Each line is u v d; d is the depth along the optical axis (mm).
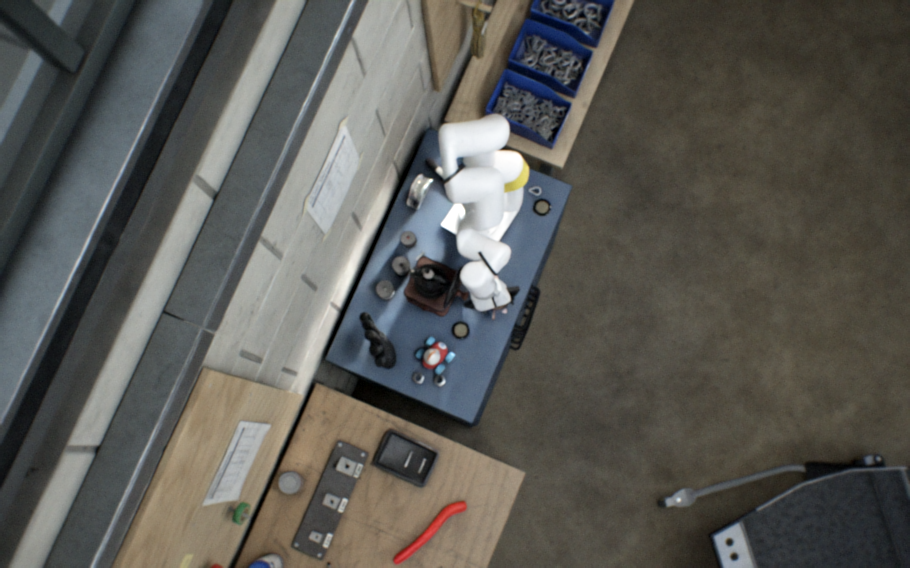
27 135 1333
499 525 2896
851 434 3772
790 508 3040
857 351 3815
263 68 1609
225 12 1491
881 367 3803
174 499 2032
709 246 3895
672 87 3991
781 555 3022
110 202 1373
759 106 3966
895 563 3006
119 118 1379
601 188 3944
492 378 3100
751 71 3987
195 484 2139
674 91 3988
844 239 3877
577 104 3251
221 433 2175
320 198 2253
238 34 1549
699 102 3978
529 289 3074
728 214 3909
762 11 4020
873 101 3950
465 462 2925
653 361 3840
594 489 3781
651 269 3891
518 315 3060
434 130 3040
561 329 3872
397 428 2947
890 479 3041
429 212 3004
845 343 3821
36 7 1204
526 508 3781
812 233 3886
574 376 3844
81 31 1351
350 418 2957
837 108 3952
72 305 1437
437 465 2927
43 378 1423
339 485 2918
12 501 1455
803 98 3963
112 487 1570
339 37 1667
